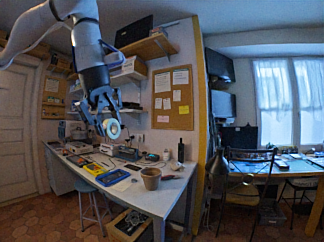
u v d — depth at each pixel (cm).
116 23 114.6
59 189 110.0
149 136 119.0
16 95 103.6
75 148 94.5
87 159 89.1
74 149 94.6
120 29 115.4
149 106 120.9
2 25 63.1
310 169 59.0
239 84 145.0
